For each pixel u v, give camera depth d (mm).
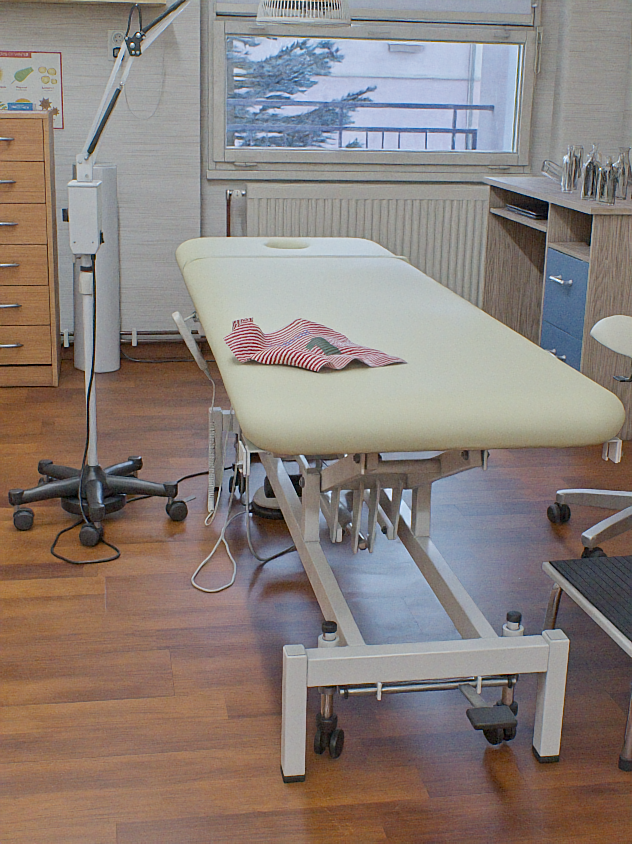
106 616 2569
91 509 2915
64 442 3756
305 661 1924
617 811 1925
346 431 1783
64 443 3746
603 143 5012
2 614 2565
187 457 3641
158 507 3218
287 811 1904
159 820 1873
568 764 2055
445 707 2232
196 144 4693
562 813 1917
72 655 2394
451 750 2090
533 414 1838
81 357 4632
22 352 4345
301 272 2949
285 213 4817
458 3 4748
